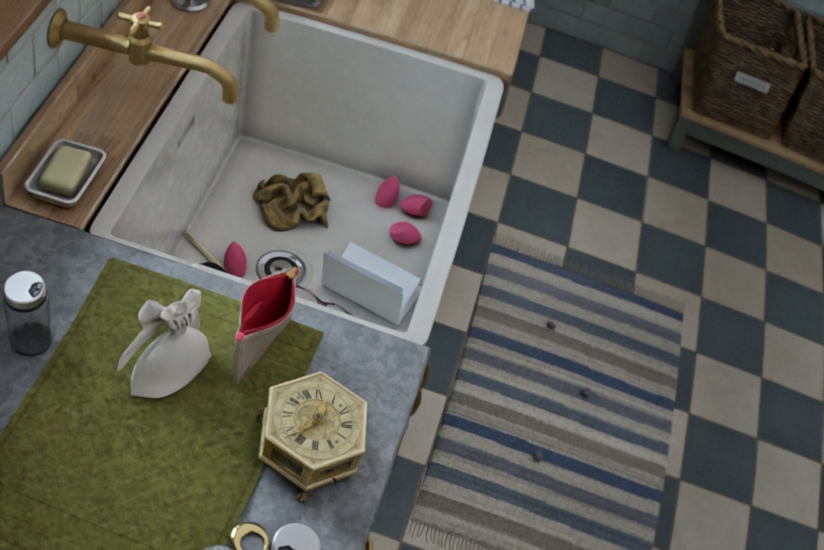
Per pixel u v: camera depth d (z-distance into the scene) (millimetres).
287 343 1454
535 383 2522
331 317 1486
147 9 1551
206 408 1393
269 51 1981
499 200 2889
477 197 2893
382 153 2046
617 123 3102
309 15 1905
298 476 1300
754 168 3010
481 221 2840
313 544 1168
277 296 1425
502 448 2415
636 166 2990
